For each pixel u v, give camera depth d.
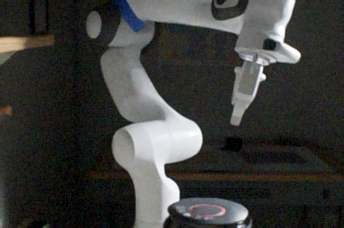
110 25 1.379
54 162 2.480
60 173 2.639
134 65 1.441
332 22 3.032
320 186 2.428
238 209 1.113
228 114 3.097
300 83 3.078
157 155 1.323
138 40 1.455
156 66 3.052
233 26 1.162
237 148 2.916
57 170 2.558
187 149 1.387
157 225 1.365
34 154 2.071
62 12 2.634
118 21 1.382
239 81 1.015
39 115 2.150
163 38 3.027
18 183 1.836
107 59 1.458
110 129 3.098
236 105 1.083
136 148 1.289
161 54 3.040
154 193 1.351
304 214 3.093
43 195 2.247
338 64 3.066
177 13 1.308
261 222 3.191
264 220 3.190
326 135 3.123
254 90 1.011
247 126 3.109
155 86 3.067
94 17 1.390
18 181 1.835
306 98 3.091
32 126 2.031
